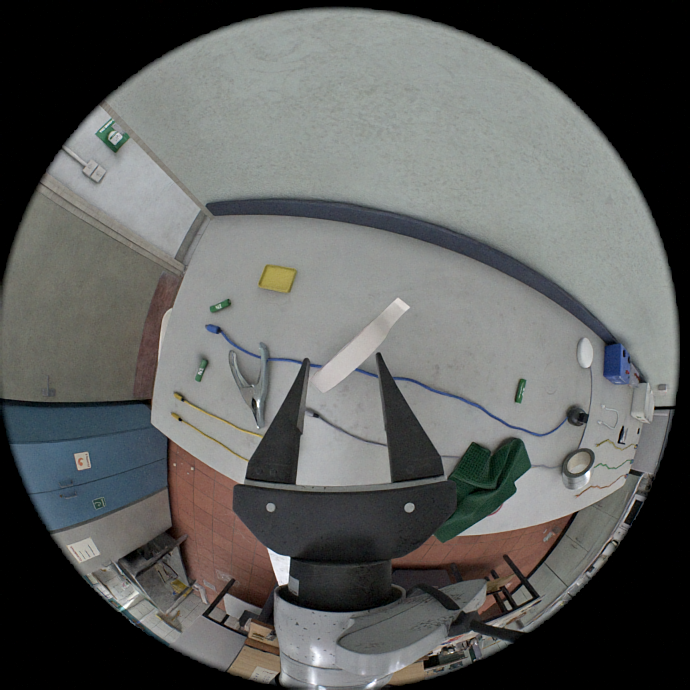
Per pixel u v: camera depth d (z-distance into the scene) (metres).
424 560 0.949
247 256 0.420
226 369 0.396
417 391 0.355
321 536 0.086
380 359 0.193
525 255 0.288
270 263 0.411
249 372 0.390
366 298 0.382
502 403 0.332
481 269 0.364
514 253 0.302
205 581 1.047
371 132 0.184
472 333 0.354
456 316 0.361
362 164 0.252
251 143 0.224
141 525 0.718
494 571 0.764
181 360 0.412
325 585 0.057
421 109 0.121
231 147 0.229
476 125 0.109
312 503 0.101
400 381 0.360
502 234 0.276
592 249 0.142
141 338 1.115
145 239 0.956
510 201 0.199
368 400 0.362
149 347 1.209
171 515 1.180
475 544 0.911
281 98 0.132
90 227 0.428
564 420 0.291
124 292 0.874
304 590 0.056
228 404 0.388
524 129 0.070
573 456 0.260
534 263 0.290
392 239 0.390
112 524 0.435
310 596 0.052
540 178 0.122
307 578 0.061
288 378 0.381
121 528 0.501
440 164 0.202
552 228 0.185
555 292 0.302
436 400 0.349
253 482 0.122
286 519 0.094
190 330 0.417
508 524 0.284
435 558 0.940
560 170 0.083
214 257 0.432
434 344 0.360
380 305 0.378
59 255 0.272
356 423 0.360
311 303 0.391
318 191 0.342
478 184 0.204
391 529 0.084
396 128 0.166
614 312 0.189
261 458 0.131
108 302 0.761
